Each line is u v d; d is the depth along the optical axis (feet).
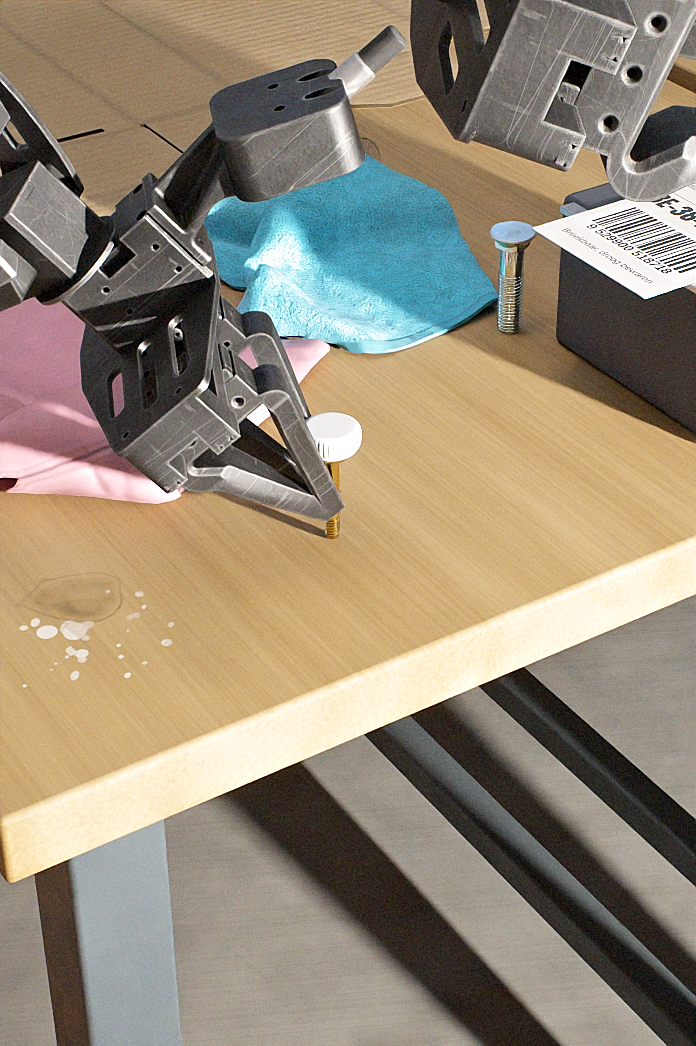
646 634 6.689
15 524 2.631
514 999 5.371
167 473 2.217
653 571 2.573
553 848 5.847
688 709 6.365
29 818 2.179
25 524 2.631
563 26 1.294
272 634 2.430
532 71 1.311
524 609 2.473
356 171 3.302
